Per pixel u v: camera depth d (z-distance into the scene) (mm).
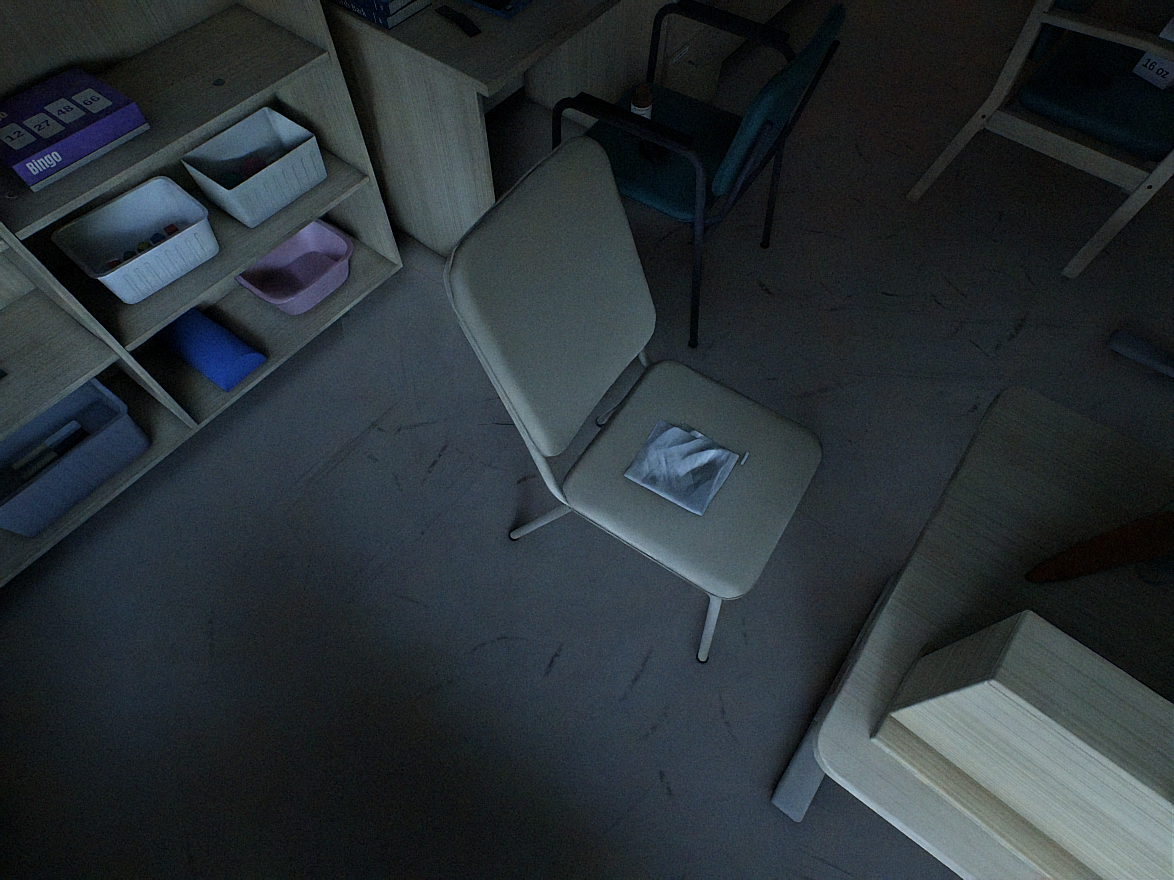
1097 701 635
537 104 2723
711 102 2739
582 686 1587
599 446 1392
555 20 1692
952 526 1005
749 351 2096
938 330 2144
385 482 1854
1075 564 938
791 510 1331
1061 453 1071
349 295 2096
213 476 1859
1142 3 3117
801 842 1433
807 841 1434
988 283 2247
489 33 1660
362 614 1669
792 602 1693
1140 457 1068
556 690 1582
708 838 1434
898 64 2878
